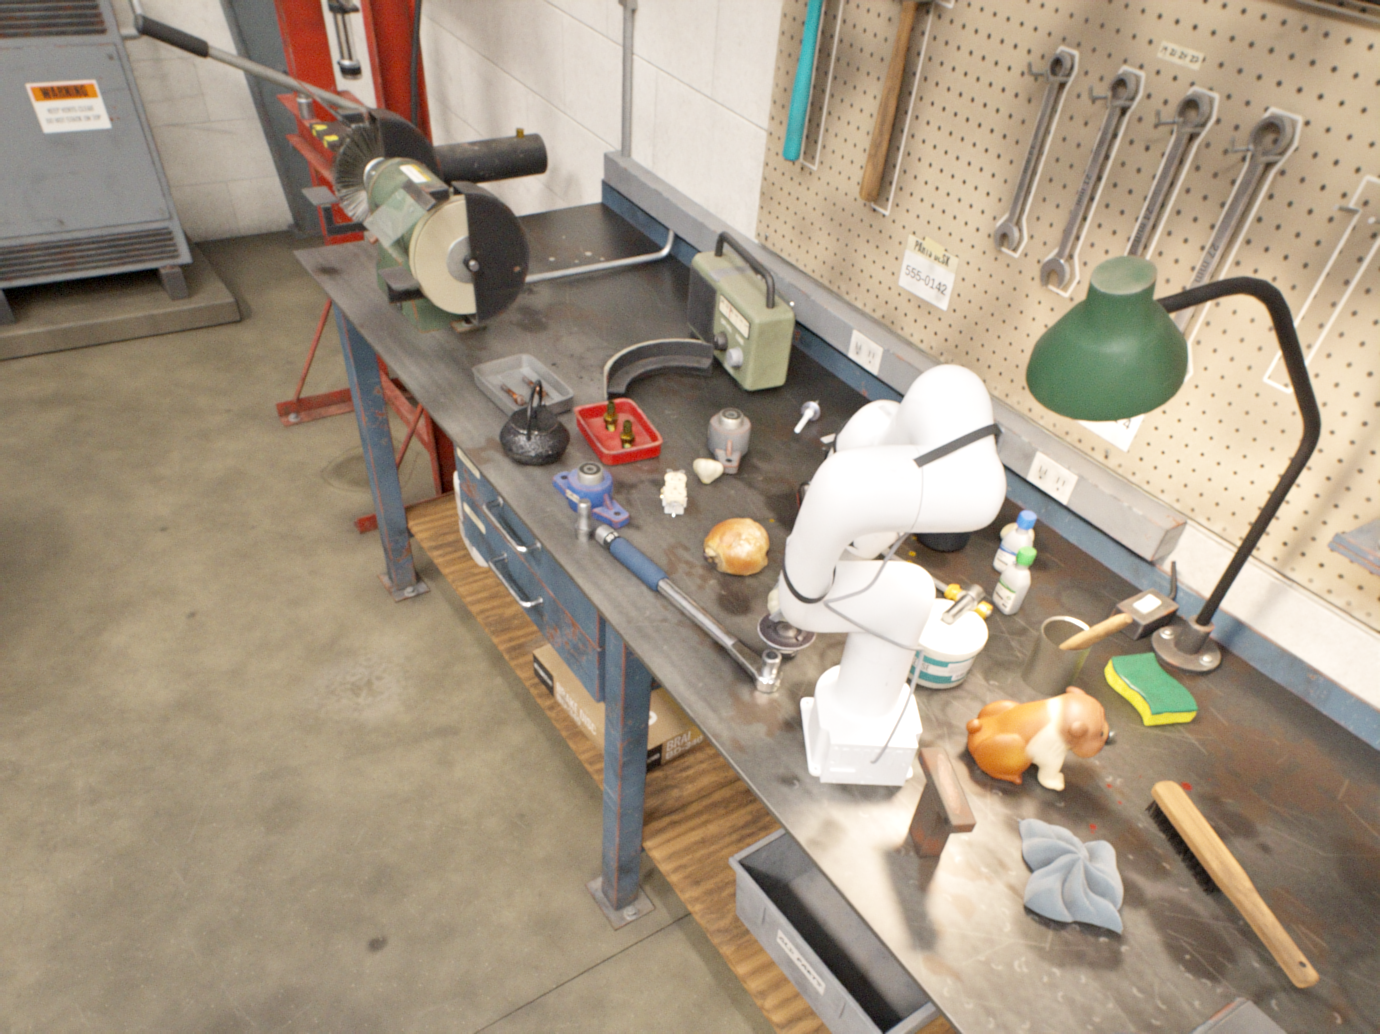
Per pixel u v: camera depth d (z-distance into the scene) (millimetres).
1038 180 1472
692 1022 1965
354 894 2114
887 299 1792
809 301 1921
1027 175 1471
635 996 1994
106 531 2871
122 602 2678
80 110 3192
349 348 2265
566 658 1767
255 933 2042
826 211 1846
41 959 1985
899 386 1797
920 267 1704
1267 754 1333
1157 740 1337
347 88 3714
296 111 2708
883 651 1140
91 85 3170
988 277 1597
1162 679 1381
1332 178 1175
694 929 2105
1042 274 1497
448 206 1751
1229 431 1365
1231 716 1378
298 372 3533
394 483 2545
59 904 2066
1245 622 1439
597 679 1677
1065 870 1141
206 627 2635
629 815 1890
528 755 2403
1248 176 1230
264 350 3615
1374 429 1225
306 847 2187
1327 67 1145
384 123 1957
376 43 2250
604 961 2044
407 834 2225
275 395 3421
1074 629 1370
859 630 1116
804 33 1687
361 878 2142
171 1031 1900
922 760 1144
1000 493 921
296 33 2668
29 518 2886
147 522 2912
